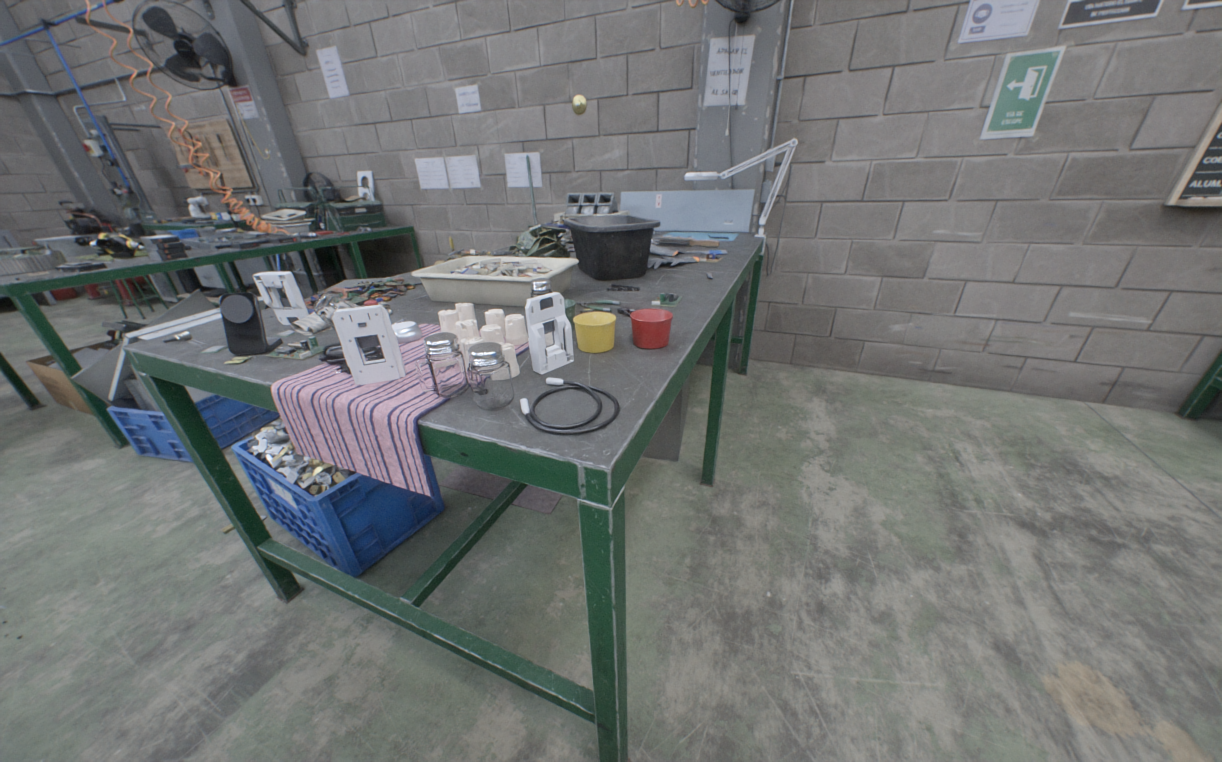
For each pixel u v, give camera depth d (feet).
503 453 1.832
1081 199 6.425
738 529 5.077
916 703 3.377
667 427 6.069
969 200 6.944
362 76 10.421
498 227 10.780
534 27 8.401
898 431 6.847
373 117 10.813
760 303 9.015
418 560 4.807
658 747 3.170
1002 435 6.658
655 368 2.433
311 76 11.018
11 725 3.434
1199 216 6.020
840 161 7.397
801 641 3.849
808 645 3.815
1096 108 5.955
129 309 15.519
